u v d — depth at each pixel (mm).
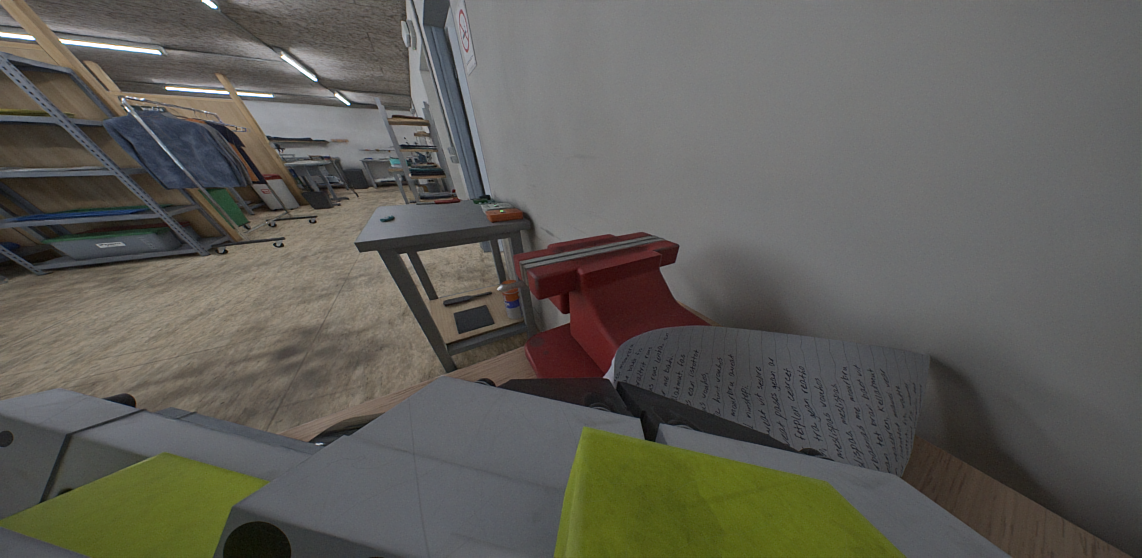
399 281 779
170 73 3385
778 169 226
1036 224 136
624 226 441
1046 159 128
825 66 183
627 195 409
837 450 128
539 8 454
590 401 67
